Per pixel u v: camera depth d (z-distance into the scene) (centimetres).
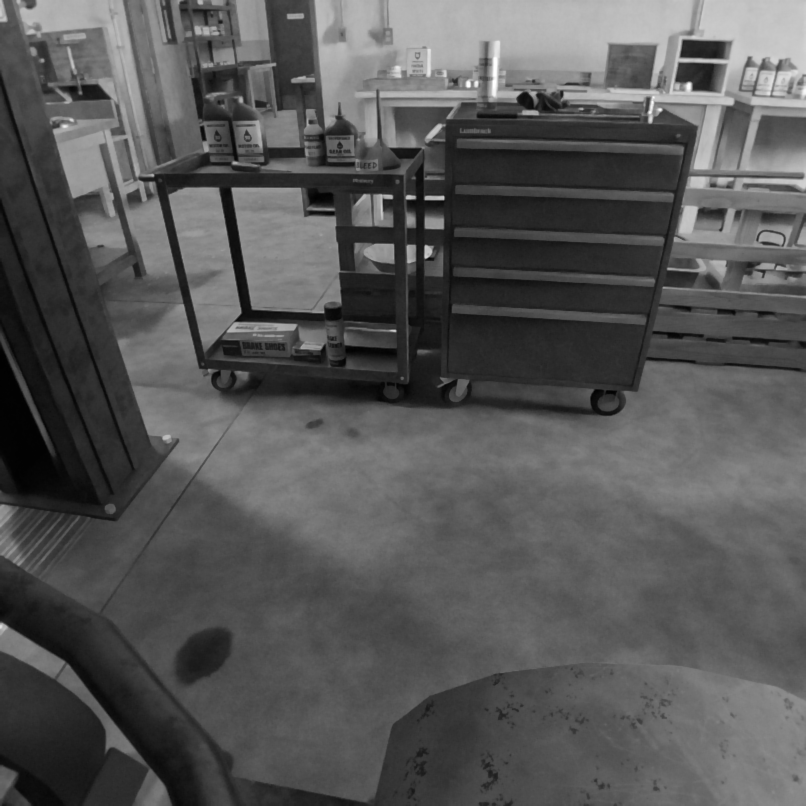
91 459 163.1
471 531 161.4
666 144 148.9
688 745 52.6
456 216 169.4
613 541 157.0
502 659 128.1
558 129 151.6
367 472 183.5
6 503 171.1
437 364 240.6
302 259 352.4
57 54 427.1
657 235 162.6
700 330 229.3
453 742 62.5
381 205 414.0
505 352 192.0
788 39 368.5
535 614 137.9
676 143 149.1
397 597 143.0
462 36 403.2
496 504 170.3
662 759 51.9
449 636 133.4
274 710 118.8
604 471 181.7
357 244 374.6
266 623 137.0
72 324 151.2
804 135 399.0
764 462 183.4
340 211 228.7
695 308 225.5
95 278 158.7
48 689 88.5
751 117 348.9
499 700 62.7
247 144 193.2
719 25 371.9
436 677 124.8
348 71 428.6
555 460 186.8
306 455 191.2
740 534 157.6
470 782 57.0
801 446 189.9
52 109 287.5
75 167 274.5
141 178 178.9
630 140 150.0
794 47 370.3
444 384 208.2
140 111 469.7
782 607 136.8
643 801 49.3
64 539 159.5
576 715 57.3
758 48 374.9
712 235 384.7
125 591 145.0
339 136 188.3
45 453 191.3
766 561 149.1
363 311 250.4
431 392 222.5
